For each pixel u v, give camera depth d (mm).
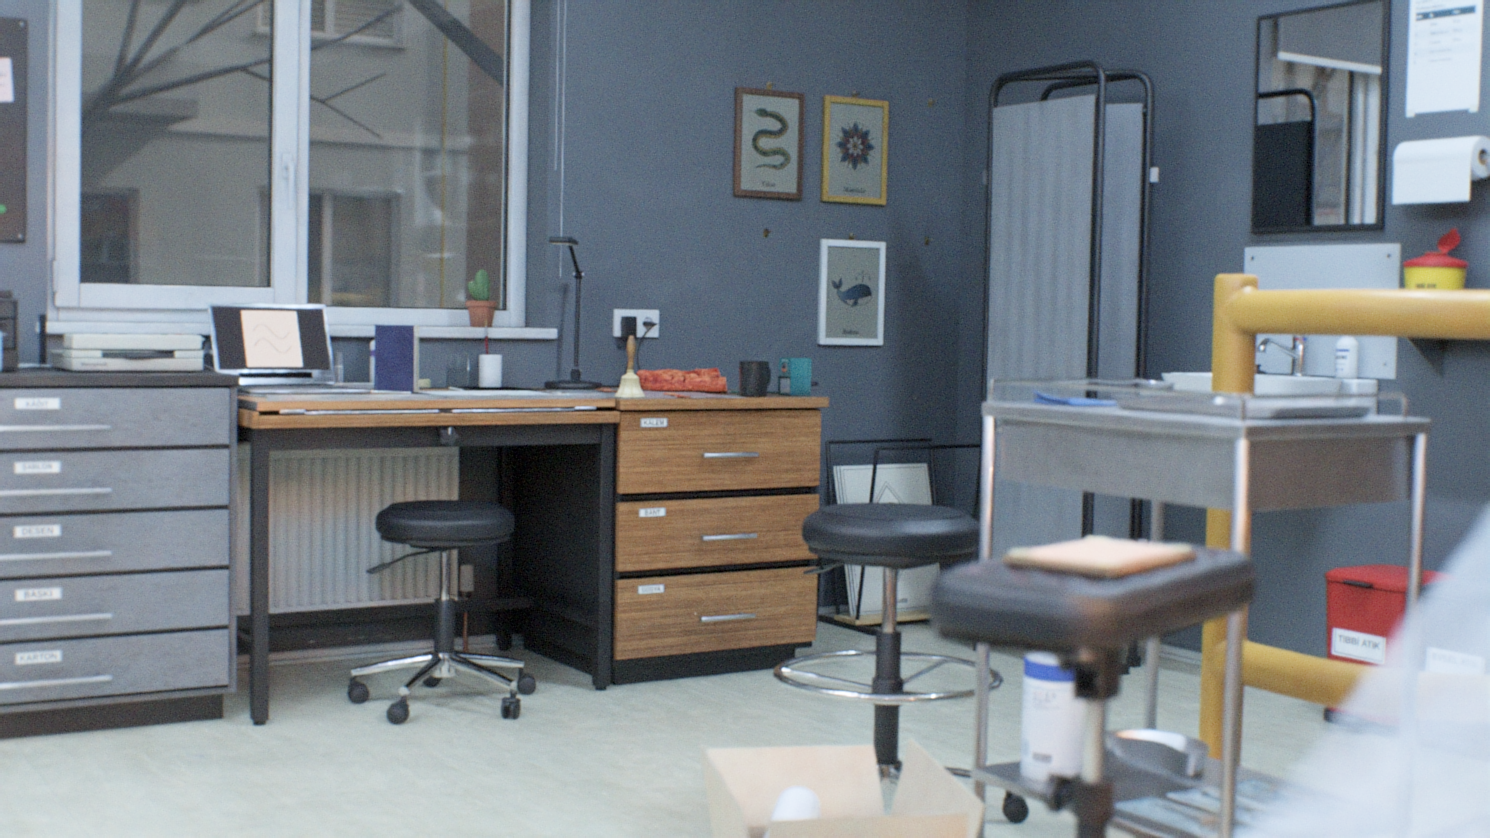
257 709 4113
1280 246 4843
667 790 3649
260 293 4873
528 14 5273
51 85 4569
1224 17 5002
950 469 6048
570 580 4825
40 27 4420
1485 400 4300
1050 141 4952
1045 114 4968
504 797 3568
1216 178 5038
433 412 4296
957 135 5983
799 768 2859
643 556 4628
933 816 2376
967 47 5977
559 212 5216
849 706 4478
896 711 3366
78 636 3958
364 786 3624
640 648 4639
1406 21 4479
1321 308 3031
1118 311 5022
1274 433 2393
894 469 5822
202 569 4325
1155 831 2510
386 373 4624
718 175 5496
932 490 5902
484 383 5036
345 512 4819
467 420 4323
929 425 5989
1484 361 4301
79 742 3920
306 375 4643
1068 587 1659
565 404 4483
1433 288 4243
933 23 5903
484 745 3993
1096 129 4823
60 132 4568
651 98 5356
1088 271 4827
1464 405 4351
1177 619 1724
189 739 3977
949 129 5963
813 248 5699
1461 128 4347
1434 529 4430
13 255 4419
